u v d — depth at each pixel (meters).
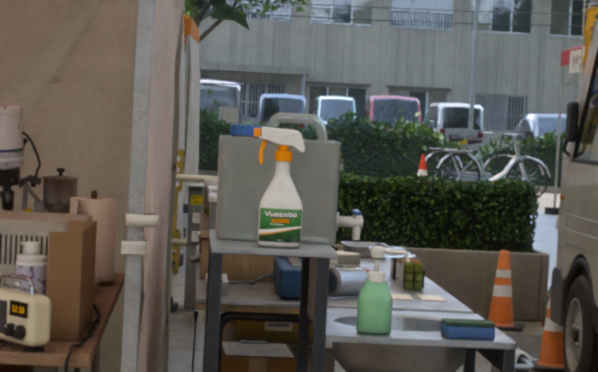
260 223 3.290
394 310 3.740
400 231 10.875
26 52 6.160
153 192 3.380
